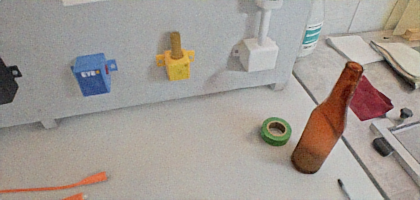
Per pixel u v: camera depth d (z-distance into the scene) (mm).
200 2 397
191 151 471
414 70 648
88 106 485
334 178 428
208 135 500
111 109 548
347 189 411
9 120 455
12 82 388
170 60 420
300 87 613
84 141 481
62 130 499
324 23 828
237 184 422
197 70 494
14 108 439
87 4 351
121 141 484
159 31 415
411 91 612
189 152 469
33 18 341
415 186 410
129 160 453
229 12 423
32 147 464
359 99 572
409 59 690
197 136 498
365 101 564
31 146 466
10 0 315
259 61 458
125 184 417
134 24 395
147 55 441
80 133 495
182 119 530
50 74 413
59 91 442
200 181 426
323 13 643
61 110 473
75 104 473
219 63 495
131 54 431
